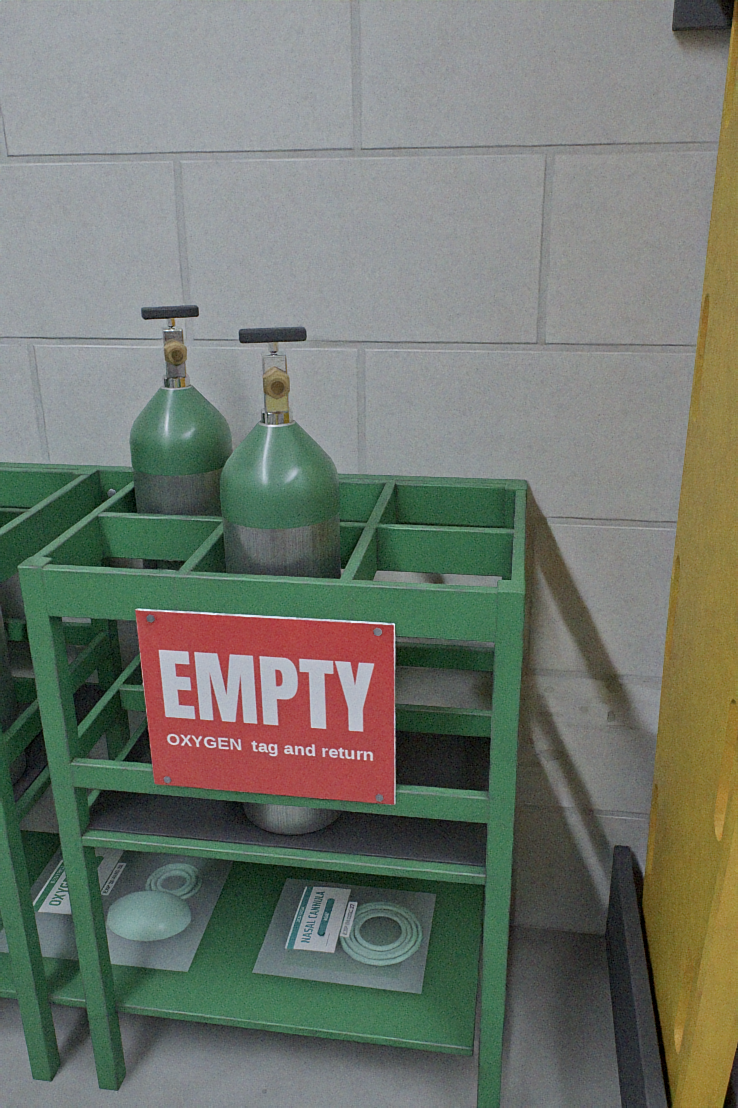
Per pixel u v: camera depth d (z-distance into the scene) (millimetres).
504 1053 1154
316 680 867
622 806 1254
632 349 1045
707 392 928
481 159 1001
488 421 1099
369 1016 1071
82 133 1056
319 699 874
